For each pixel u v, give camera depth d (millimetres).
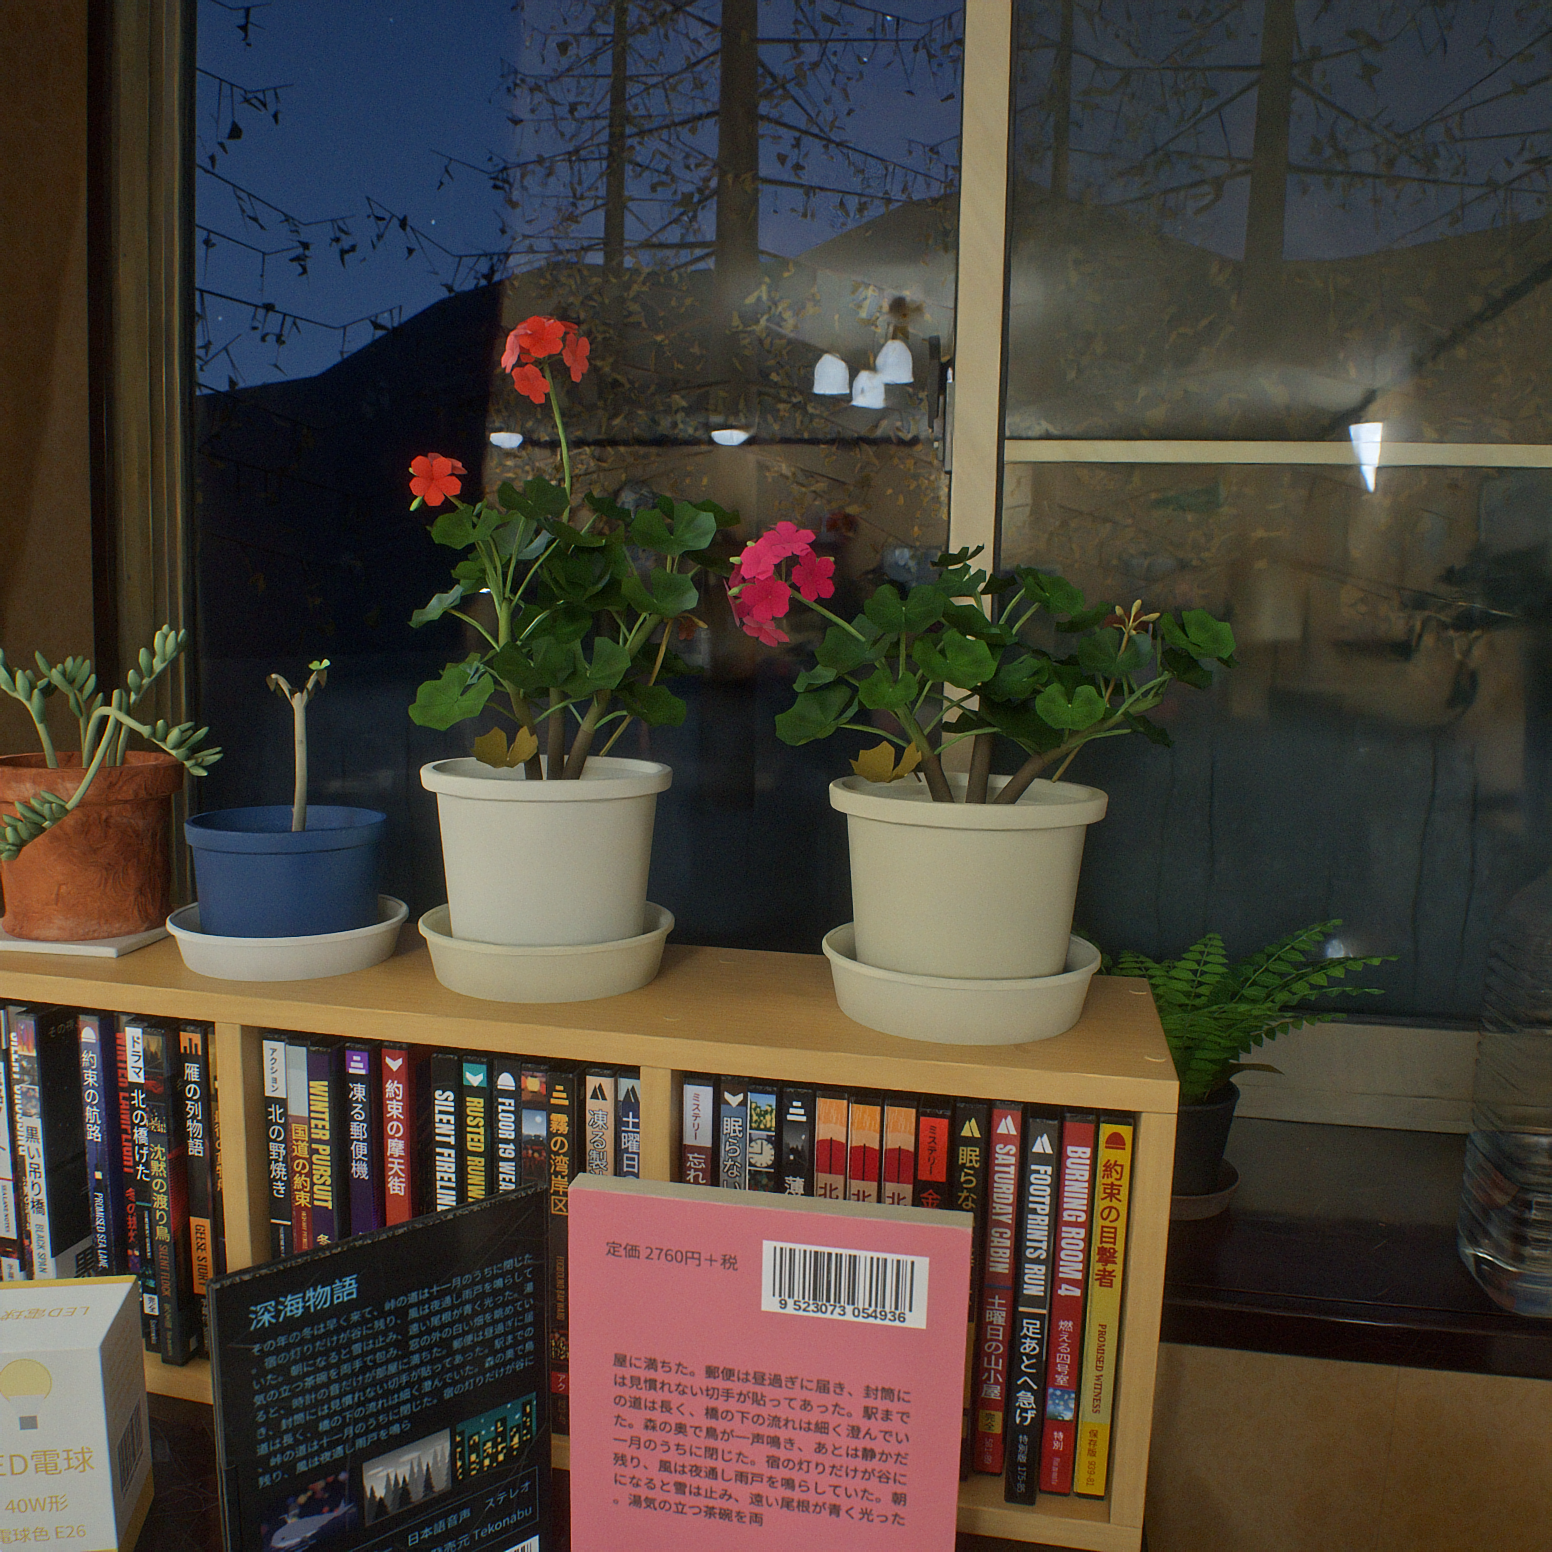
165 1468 599
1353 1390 728
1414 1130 984
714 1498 466
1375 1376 725
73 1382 506
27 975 645
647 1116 584
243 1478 432
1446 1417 719
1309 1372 733
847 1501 456
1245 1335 718
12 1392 501
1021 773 613
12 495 1055
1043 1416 583
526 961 615
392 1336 466
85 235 1117
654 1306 461
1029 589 604
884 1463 452
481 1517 501
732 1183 603
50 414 1091
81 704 744
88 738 686
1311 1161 923
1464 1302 719
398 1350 469
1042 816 559
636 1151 603
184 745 675
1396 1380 723
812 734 593
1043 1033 583
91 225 1114
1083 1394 572
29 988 646
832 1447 455
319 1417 449
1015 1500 573
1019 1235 611
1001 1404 588
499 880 622
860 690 566
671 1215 456
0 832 623
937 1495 450
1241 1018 786
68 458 1116
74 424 1121
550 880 621
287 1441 442
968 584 620
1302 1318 710
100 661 1161
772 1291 452
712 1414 462
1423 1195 865
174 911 752
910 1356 446
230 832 640
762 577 542
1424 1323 698
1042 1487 580
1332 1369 730
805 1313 451
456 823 630
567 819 617
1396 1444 727
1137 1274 544
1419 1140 964
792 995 649
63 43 1070
